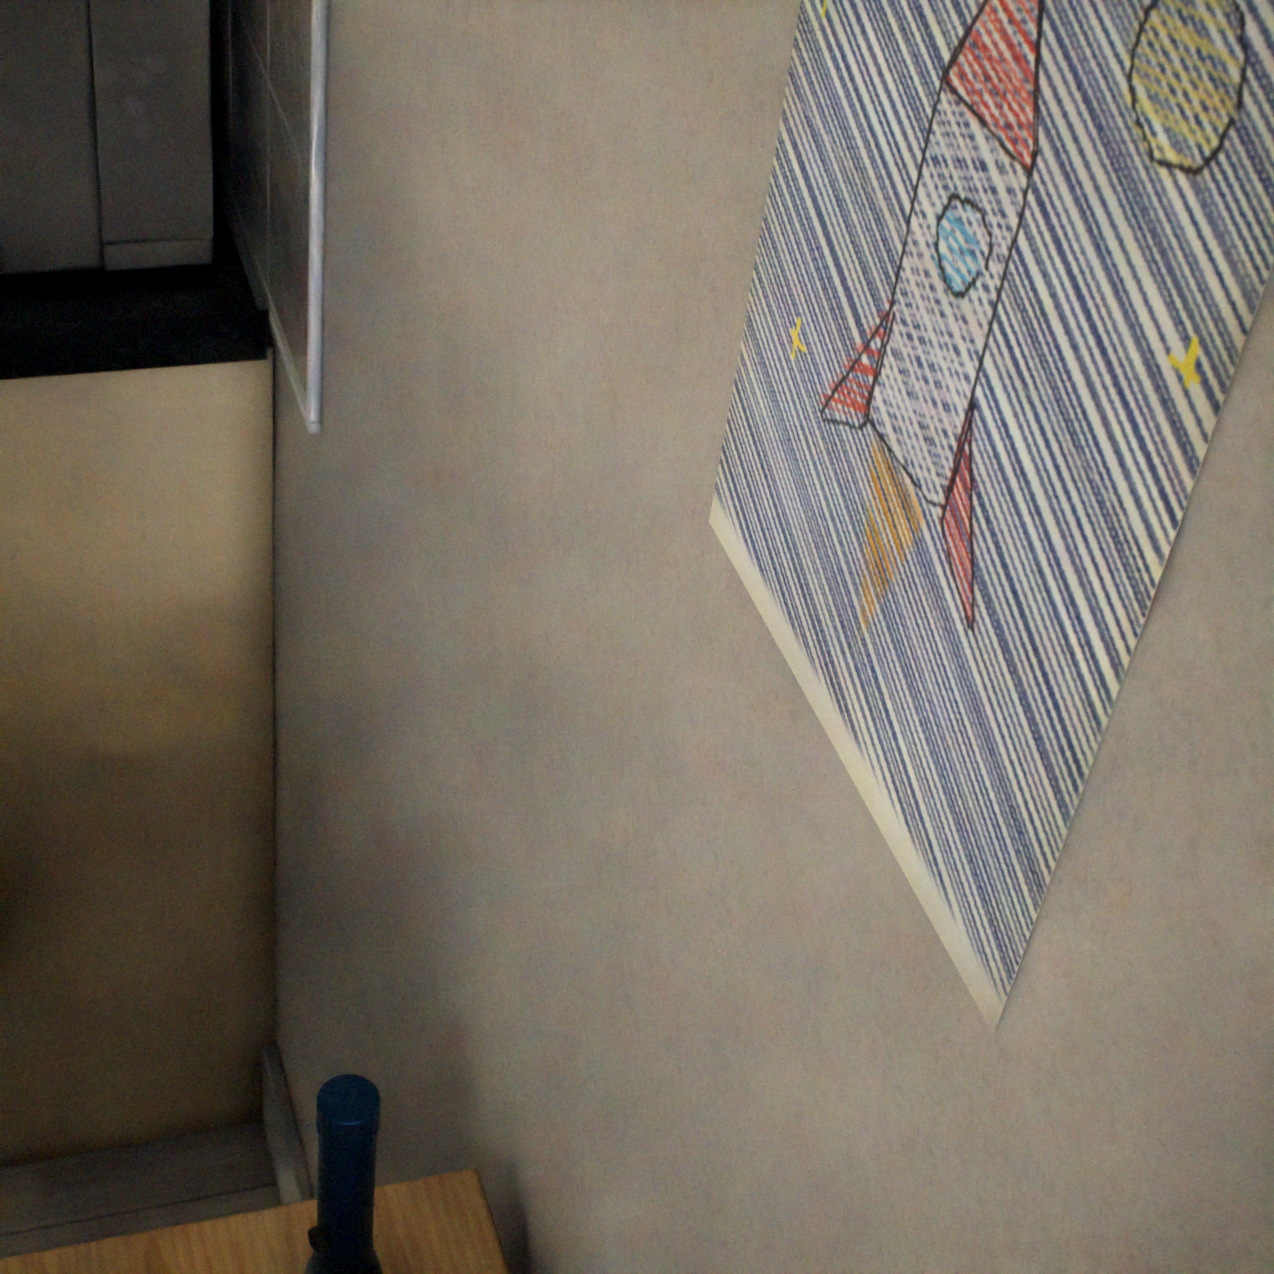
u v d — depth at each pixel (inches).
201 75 52.84
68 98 52.12
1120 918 17.18
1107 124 15.96
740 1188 27.28
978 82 17.82
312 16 44.66
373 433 45.15
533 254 31.64
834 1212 24.14
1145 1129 17.16
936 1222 21.40
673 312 25.93
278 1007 73.51
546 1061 36.64
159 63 52.29
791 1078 25.00
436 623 41.20
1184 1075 16.49
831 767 22.73
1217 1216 16.24
